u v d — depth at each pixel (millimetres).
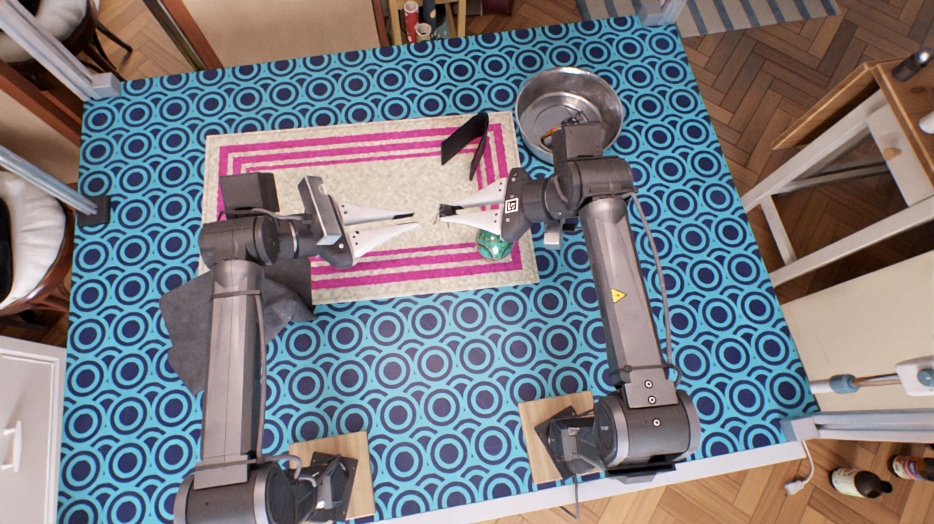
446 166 1058
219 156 1058
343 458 868
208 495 457
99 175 1045
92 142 1068
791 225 1820
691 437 480
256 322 540
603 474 881
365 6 1294
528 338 953
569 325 962
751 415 915
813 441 1591
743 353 950
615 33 1177
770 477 1557
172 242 1002
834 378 1169
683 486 1545
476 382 927
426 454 887
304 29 1326
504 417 908
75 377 918
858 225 1824
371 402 913
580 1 2118
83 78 1046
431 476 876
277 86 1118
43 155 1598
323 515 779
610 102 1057
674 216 1035
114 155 1060
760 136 1933
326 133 1079
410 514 857
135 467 873
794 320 1573
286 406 908
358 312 964
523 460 886
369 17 1330
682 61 1155
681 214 1037
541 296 979
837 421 826
